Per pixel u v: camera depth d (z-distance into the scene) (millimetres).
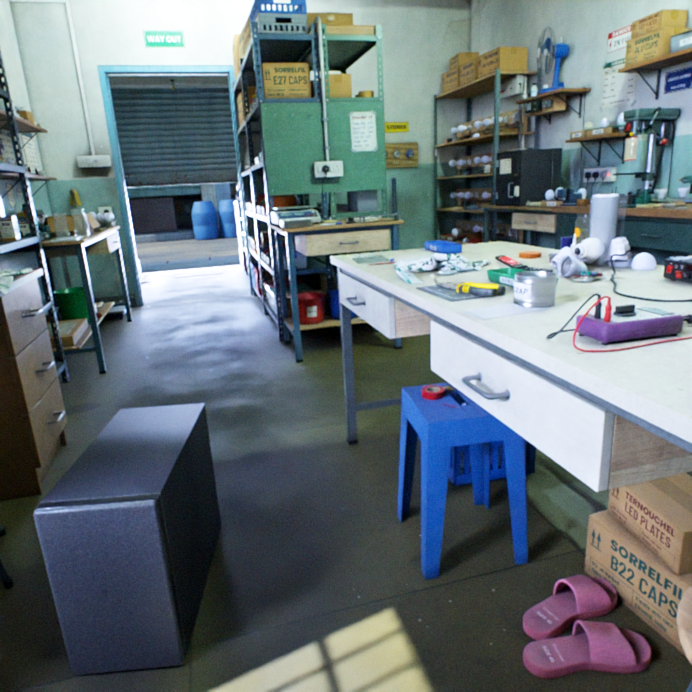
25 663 1214
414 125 5386
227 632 1269
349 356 2060
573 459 763
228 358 3377
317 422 2382
